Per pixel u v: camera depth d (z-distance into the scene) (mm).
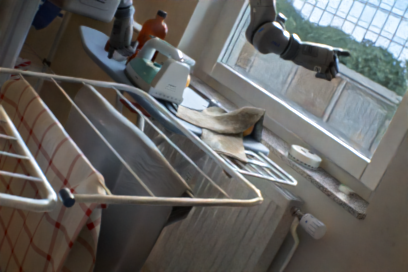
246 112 1805
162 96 1766
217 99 2497
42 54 3732
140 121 2134
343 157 2063
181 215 1011
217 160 1151
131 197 882
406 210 1706
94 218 918
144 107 1711
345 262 1829
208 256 2145
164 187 1005
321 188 1915
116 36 1826
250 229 2023
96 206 885
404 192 1725
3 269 1074
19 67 3147
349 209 1814
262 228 1976
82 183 914
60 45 3738
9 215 1106
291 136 2296
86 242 956
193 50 2808
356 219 1834
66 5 1453
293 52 1487
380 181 1933
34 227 1004
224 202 974
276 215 1949
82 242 959
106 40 2384
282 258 2026
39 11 2933
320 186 1920
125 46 1822
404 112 1911
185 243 2255
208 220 2184
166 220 986
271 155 2171
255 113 1799
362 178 1984
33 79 3772
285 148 2183
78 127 1262
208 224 2180
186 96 2035
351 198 1911
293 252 1966
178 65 1748
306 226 1850
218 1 2762
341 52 1550
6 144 1210
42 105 1117
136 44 1865
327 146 2128
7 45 1434
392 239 1720
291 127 2279
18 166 1119
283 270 1981
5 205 764
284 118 2316
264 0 1445
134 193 1076
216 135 1683
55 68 3718
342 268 1832
